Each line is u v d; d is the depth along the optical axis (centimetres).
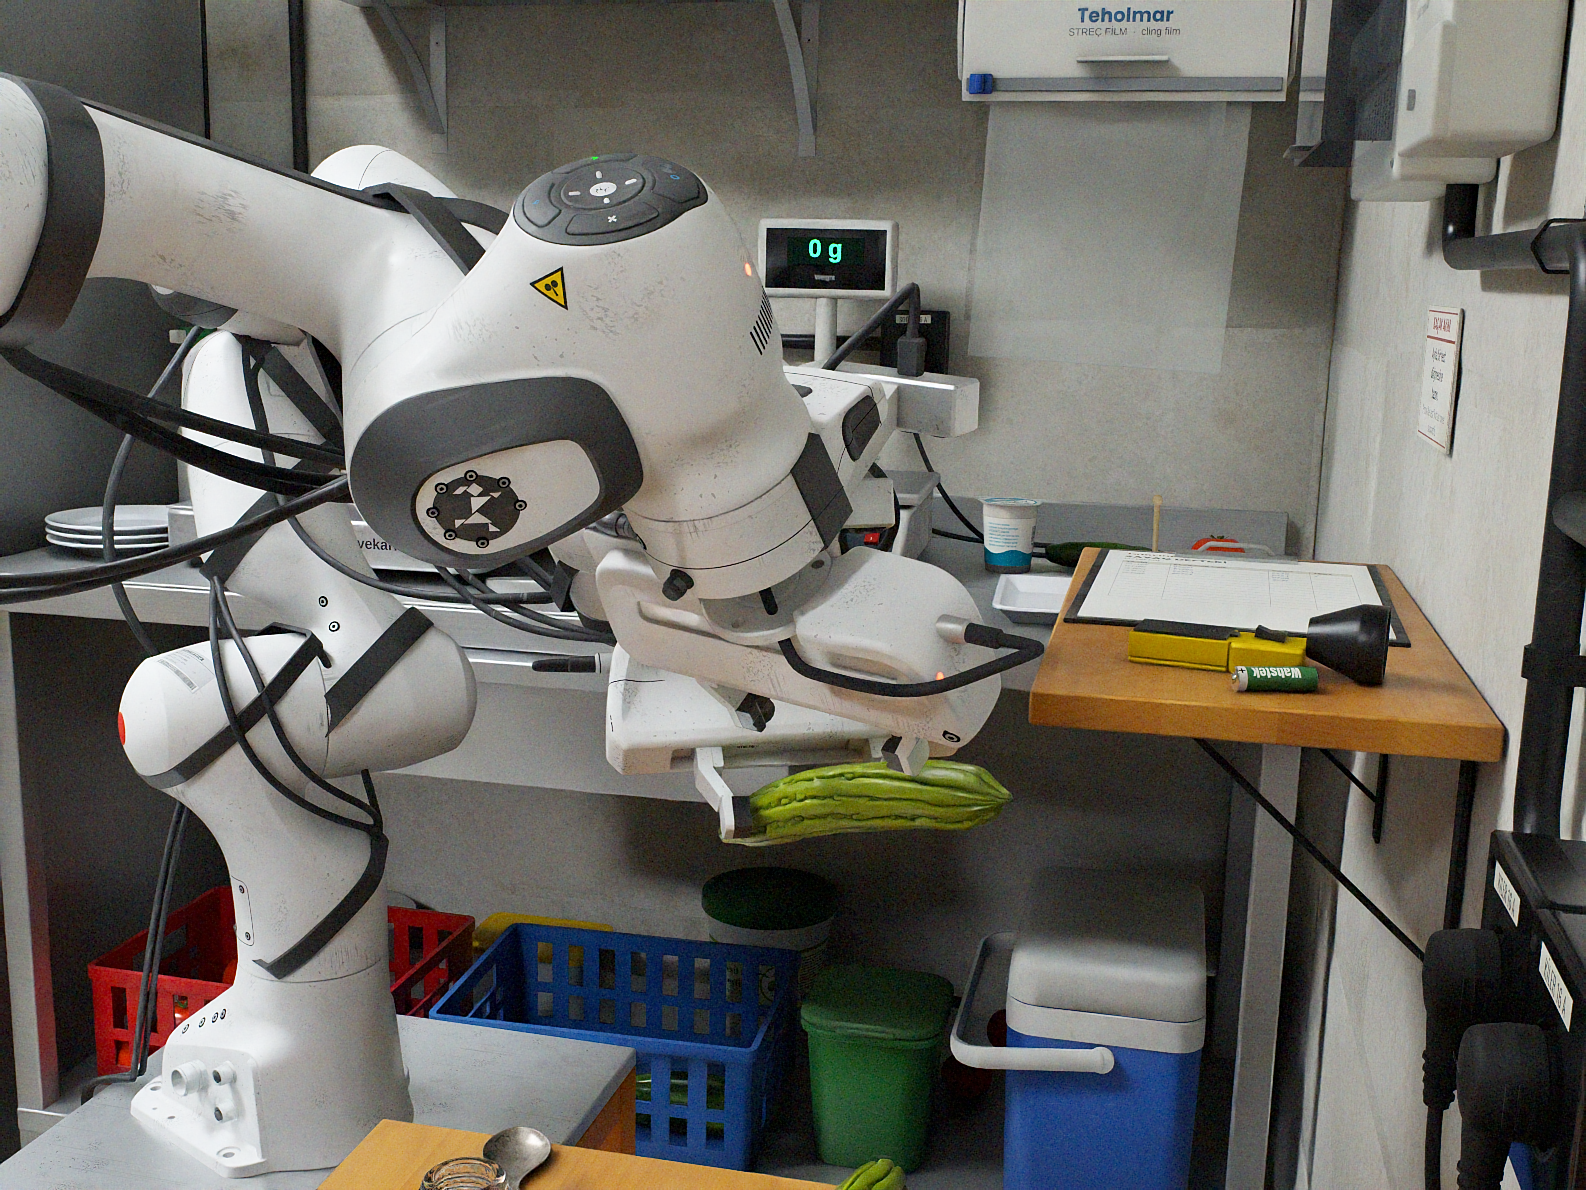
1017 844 235.5
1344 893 161.8
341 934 122.2
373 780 257.4
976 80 186.6
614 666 90.3
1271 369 216.0
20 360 63.9
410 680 122.1
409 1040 143.8
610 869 250.9
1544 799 75.4
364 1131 124.8
